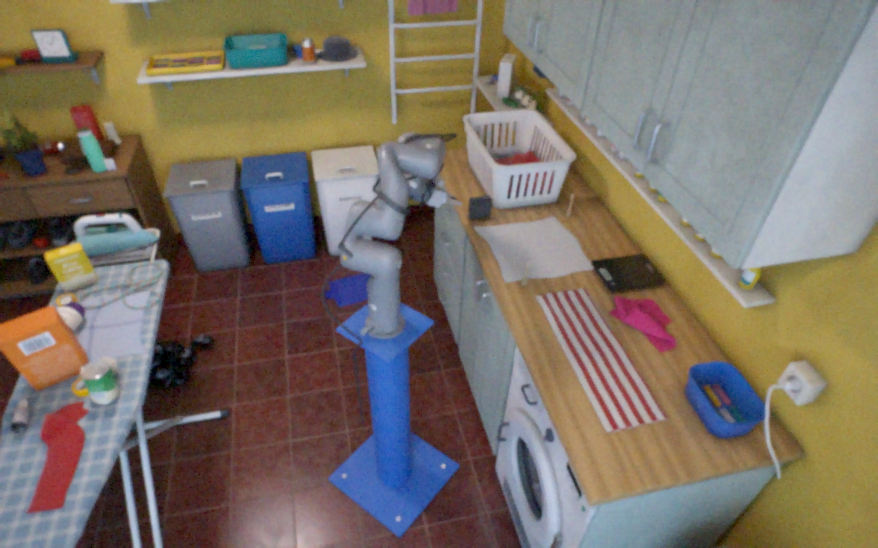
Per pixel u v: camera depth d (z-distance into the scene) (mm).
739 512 1681
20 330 1480
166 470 2368
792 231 1154
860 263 1250
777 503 1604
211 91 2987
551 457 1684
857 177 1089
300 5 2806
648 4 1356
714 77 1172
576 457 1456
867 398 1279
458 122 3447
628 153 1539
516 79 3132
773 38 1012
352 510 2256
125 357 1703
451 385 2744
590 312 1859
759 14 1035
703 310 1814
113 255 2087
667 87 1331
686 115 1278
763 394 1600
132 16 2668
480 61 3217
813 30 931
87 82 2816
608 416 1550
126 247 2092
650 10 1352
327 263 3424
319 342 2938
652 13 1346
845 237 1209
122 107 2935
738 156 1138
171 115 3022
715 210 1228
